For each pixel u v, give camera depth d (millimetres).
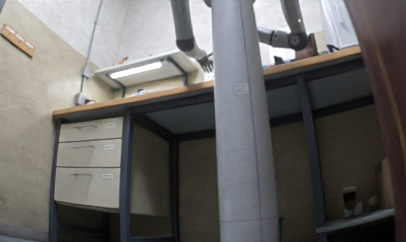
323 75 1271
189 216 1707
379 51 364
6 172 1225
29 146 1462
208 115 1709
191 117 1728
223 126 767
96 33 2421
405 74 266
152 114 1675
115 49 2651
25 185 1324
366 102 1618
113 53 2606
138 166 1551
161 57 2089
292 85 1428
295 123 1792
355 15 477
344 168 1528
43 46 1791
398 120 314
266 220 614
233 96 791
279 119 1785
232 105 779
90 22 2367
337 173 1529
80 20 2242
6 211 1112
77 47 2146
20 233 1122
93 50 2335
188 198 1777
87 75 2143
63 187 1450
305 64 1271
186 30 1332
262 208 628
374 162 1468
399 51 275
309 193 1532
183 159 1938
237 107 772
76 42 2146
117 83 2364
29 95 1577
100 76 2295
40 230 1281
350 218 1111
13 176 1264
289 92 1495
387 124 375
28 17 1690
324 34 1896
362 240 1222
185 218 1708
